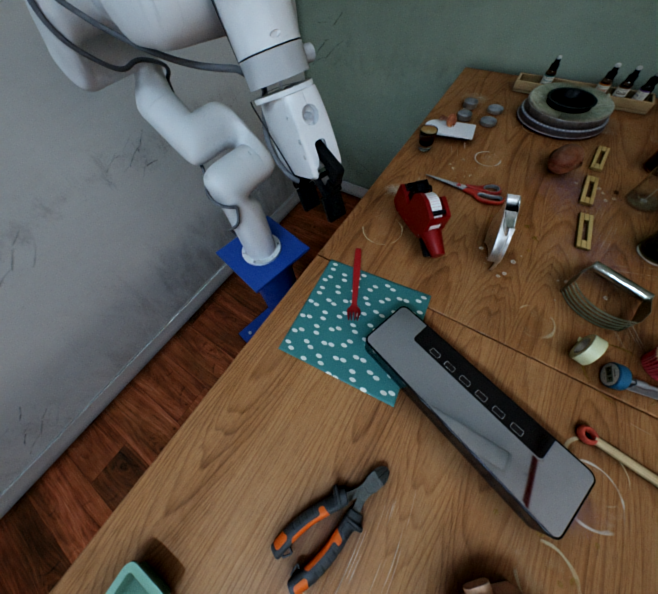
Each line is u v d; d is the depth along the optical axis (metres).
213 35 0.312
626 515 0.370
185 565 0.374
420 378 0.434
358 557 0.366
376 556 0.366
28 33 0.674
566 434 0.423
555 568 0.348
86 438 1.284
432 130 0.781
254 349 0.531
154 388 1.386
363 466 0.420
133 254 1.145
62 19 0.368
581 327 0.510
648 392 0.443
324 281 0.603
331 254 0.642
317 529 0.384
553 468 0.362
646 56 0.852
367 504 0.395
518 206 0.548
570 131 0.787
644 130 0.807
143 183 1.056
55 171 0.826
